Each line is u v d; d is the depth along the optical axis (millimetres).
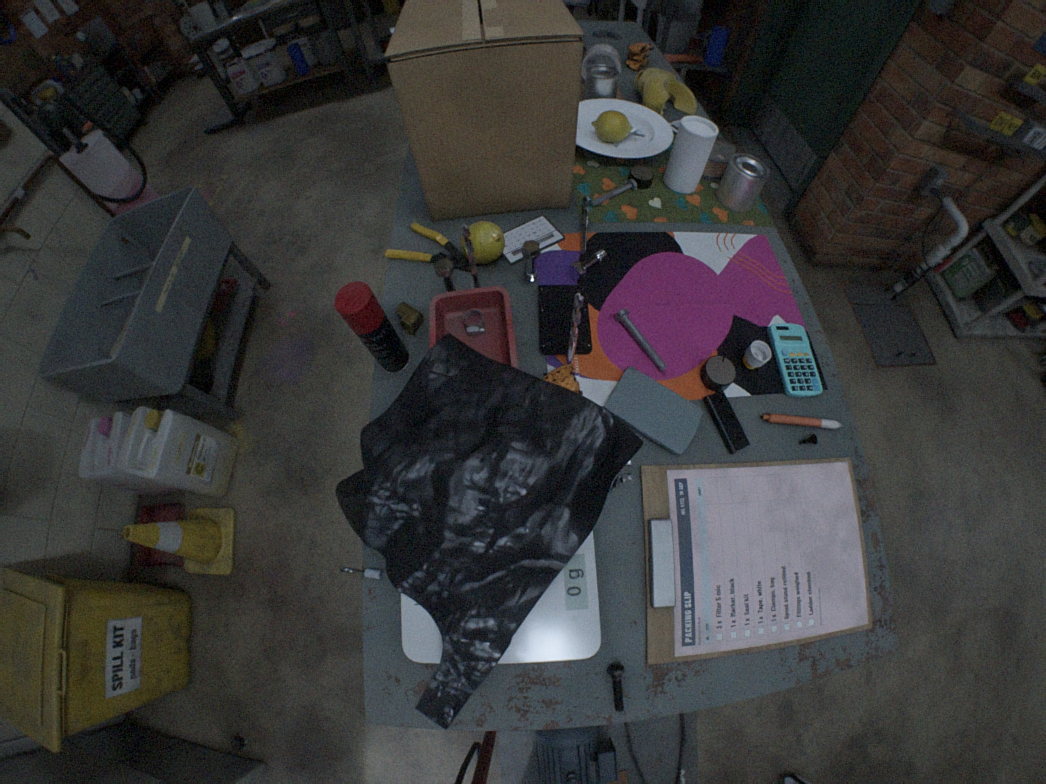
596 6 637
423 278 560
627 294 527
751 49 1552
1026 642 820
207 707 1024
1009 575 943
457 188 543
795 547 384
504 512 385
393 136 2106
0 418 756
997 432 1177
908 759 773
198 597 1183
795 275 529
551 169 523
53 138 1014
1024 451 1122
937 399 1272
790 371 458
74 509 1015
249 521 1290
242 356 1567
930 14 611
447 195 554
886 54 824
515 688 359
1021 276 965
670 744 844
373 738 999
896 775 760
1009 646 835
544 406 416
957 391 1274
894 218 1217
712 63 1769
